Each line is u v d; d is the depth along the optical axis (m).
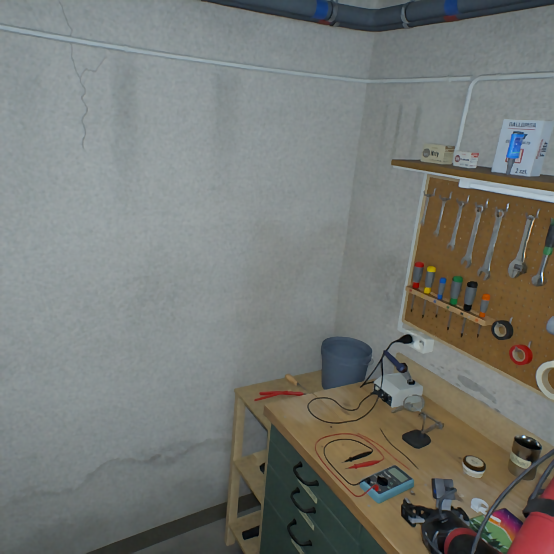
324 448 1.687
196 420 2.342
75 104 1.721
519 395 1.746
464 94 1.831
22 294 1.818
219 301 2.211
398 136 2.107
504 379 1.786
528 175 1.524
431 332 2.006
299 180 2.224
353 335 2.461
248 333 2.338
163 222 1.981
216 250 2.129
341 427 1.811
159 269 2.031
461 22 1.828
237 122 2.007
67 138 1.738
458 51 1.843
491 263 1.756
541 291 1.620
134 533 2.361
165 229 1.993
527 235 1.605
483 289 1.791
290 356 2.503
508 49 1.688
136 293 2.015
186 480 2.416
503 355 1.750
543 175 1.574
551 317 1.535
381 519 1.432
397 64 2.088
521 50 1.652
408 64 2.039
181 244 2.044
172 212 1.987
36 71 1.646
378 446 1.730
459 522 1.169
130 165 1.859
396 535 1.387
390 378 2.026
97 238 1.880
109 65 1.736
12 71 1.619
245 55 1.946
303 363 2.559
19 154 1.688
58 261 1.840
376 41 2.181
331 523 1.644
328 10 1.751
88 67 1.709
